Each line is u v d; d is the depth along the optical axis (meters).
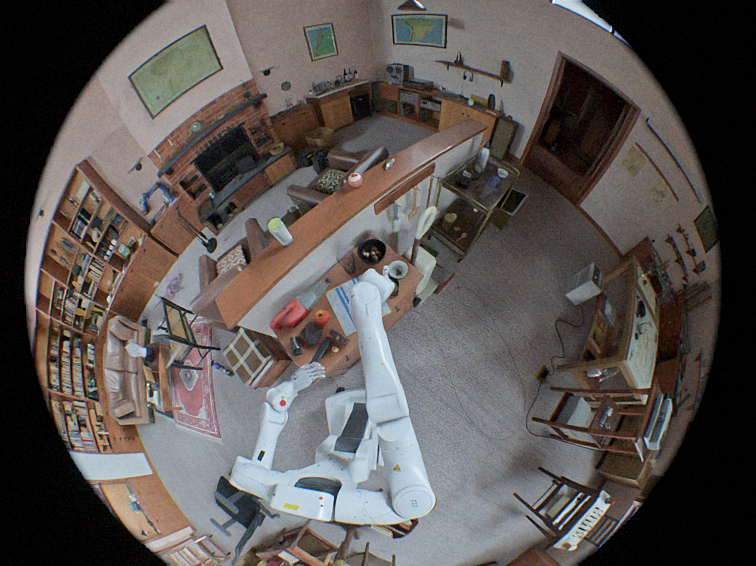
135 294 1.831
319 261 1.009
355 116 3.146
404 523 0.732
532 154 2.696
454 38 1.337
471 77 1.761
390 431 0.396
